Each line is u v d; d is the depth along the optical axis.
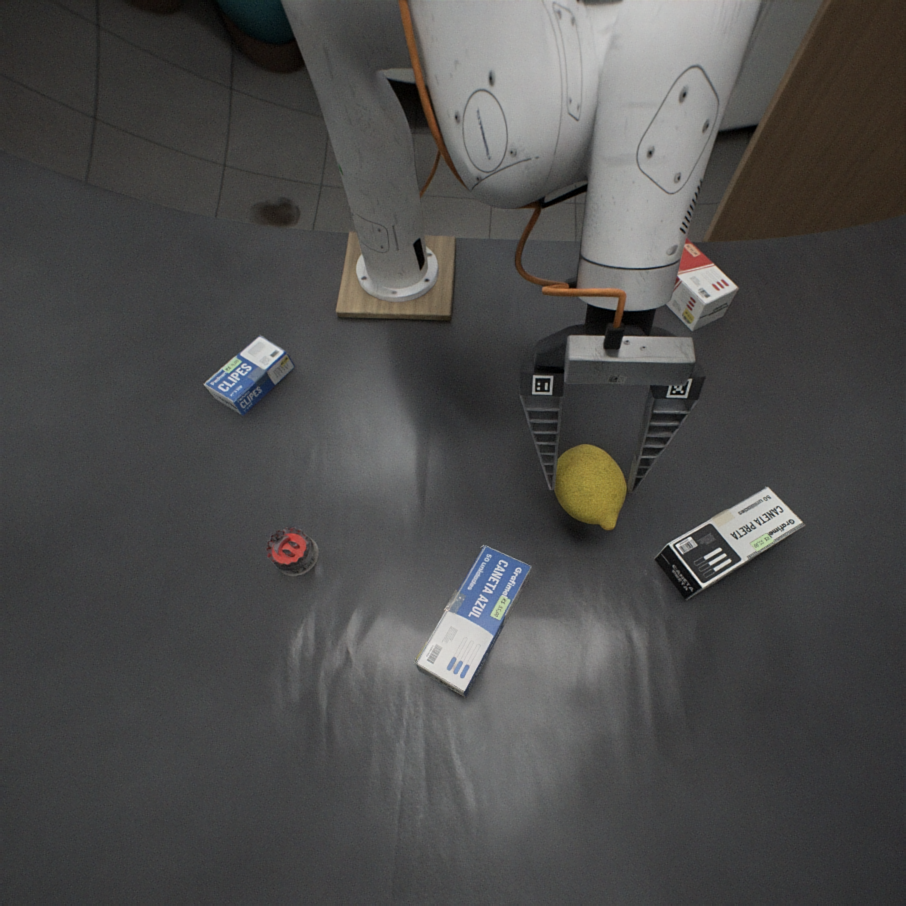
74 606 0.574
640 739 0.530
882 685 0.559
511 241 0.824
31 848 0.495
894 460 0.671
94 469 0.641
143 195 1.943
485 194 0.328
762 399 0.708
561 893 0.476
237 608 0.575
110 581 0.585
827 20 1.158
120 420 0.670
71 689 0.541
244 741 0.521
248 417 0.678
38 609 0.573
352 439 0.668
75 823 0.499
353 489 0.639
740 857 0.492
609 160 0.323
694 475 0.658
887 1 1.161
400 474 0.649
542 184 0.323
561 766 0.518
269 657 0.555
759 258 0.815
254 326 0.741
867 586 0.602
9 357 0.698
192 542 0.606
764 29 1.944
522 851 0.488
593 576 0.600
